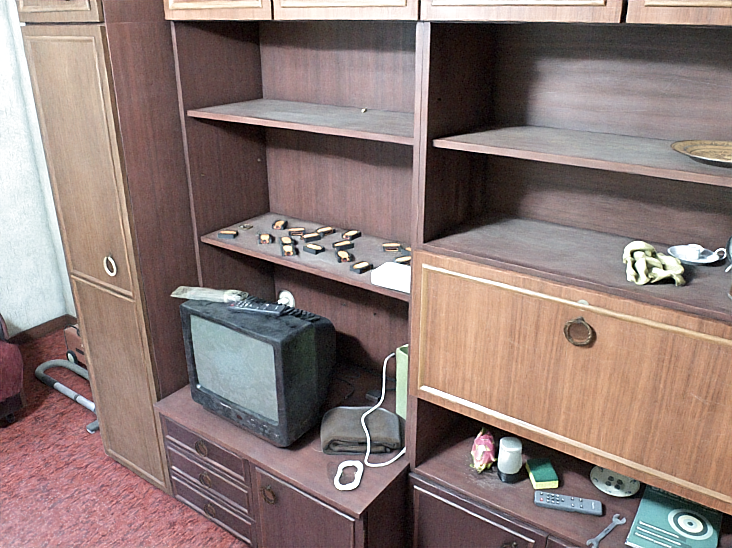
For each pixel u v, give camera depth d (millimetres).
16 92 3273
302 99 2176
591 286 1395
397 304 2223
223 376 2008
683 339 1293
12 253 3450
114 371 2331
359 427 1989
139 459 2448
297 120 1807
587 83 1610
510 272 1487
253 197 2357
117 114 1842
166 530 2299
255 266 2452
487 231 1717
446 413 2021
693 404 1323
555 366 1490
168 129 1996
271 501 1989
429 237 1647
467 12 1338
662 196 1591
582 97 1629
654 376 1355
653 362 1346
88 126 1916
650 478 1437
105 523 2328
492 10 1305
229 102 2155
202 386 2113
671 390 1342
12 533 2277
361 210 2182
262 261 2479
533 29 1645
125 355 2241
